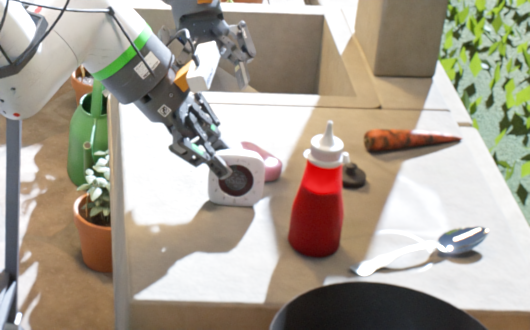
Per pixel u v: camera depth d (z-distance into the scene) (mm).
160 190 1854
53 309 2925
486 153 2744
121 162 1929
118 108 2076
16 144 2549
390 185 1887
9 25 1614
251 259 1712
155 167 1909
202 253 1720
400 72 2185
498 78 3957
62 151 3537
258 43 2436
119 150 1988
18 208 2622
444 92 2985
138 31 1736
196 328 1644
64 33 1688
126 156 1933
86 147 3077
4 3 1609
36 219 3243
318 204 1689
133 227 1769
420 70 2184
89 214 3059
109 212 2980
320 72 2420
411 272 1699
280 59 2450
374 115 2072
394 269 1703
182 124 1767
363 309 1429
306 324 1412
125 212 1805
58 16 1560
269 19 2415
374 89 2156
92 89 3575
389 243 1756
